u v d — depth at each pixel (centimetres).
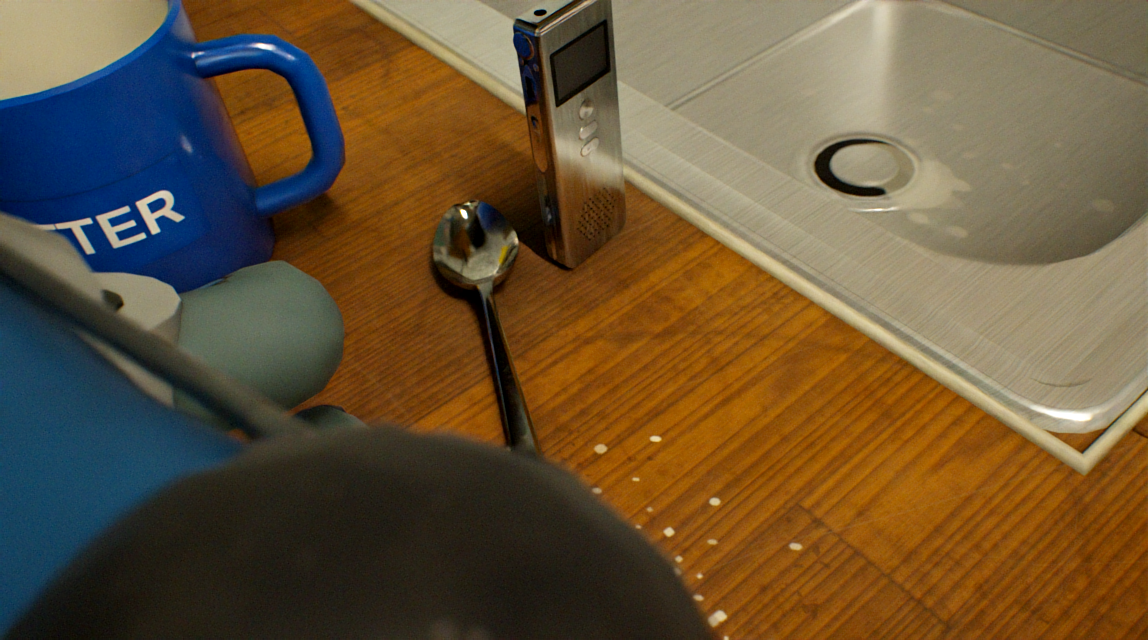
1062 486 25.1
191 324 13.5
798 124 66.1
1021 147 62.3
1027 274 30.2
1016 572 23.5
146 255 29.1
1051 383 27.1
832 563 24.1
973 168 61.2
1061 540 24.0
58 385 5.6
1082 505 24.7
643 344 29.8
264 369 14.1
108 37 31.8
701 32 67.0
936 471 25.7
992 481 25.4
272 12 47.3
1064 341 28.2
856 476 25.8
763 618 23.2
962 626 22.7
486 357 30.0
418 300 32.0
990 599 23.1
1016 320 28.9
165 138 27.8
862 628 22.9
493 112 39.6
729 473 26.2
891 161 61.9
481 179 36.5
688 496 25.8
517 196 35.5
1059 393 26.7
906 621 22.9
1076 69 67.9
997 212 58.1
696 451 26.8
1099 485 25.0
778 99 68.4
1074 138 62.5
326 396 29.4
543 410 28.3
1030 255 55.3
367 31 45.2
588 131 29.6
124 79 26.2
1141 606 22.7
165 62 27.2
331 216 35.6
